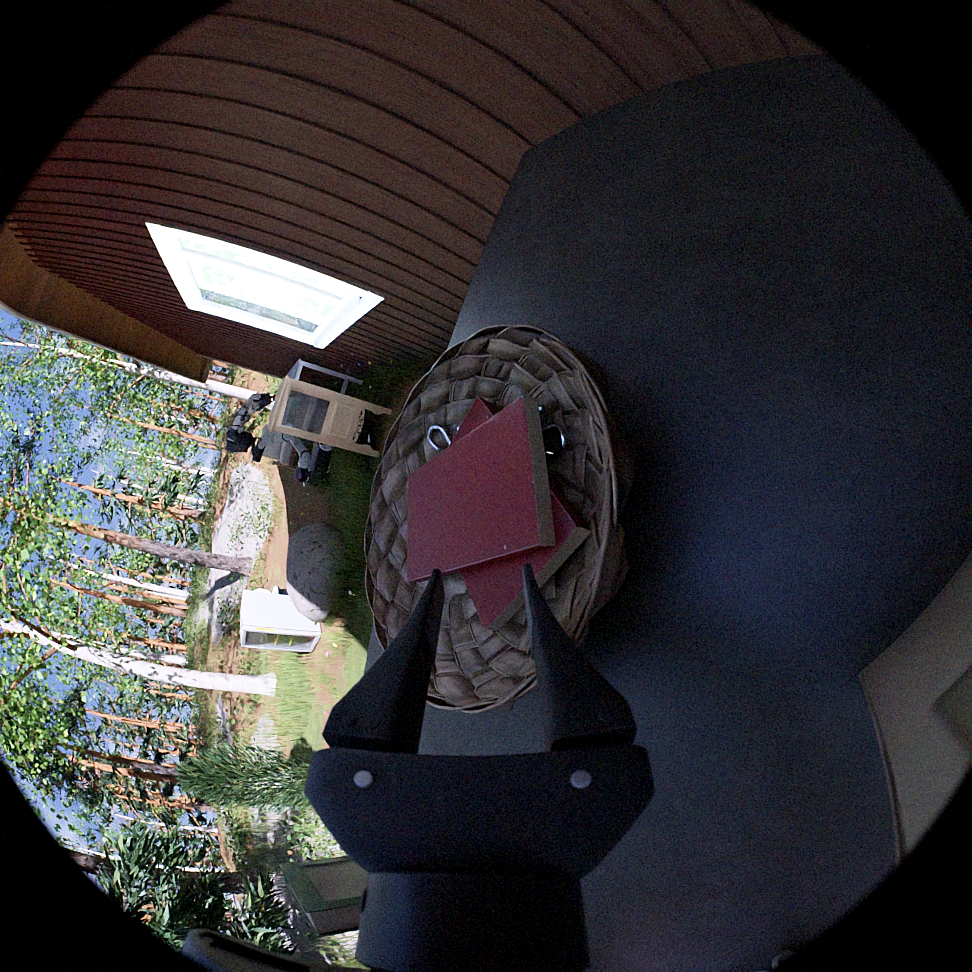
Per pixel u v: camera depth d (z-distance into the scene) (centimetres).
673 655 19.1
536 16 19.5
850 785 7.3
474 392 36.7
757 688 14.4
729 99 16.4
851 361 12.6
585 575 22.3
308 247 116.4
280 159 61.7
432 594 18.3
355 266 130.9
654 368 24.1
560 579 26.7
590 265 30.8
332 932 10.2
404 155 63.6
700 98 19.4
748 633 15.8
